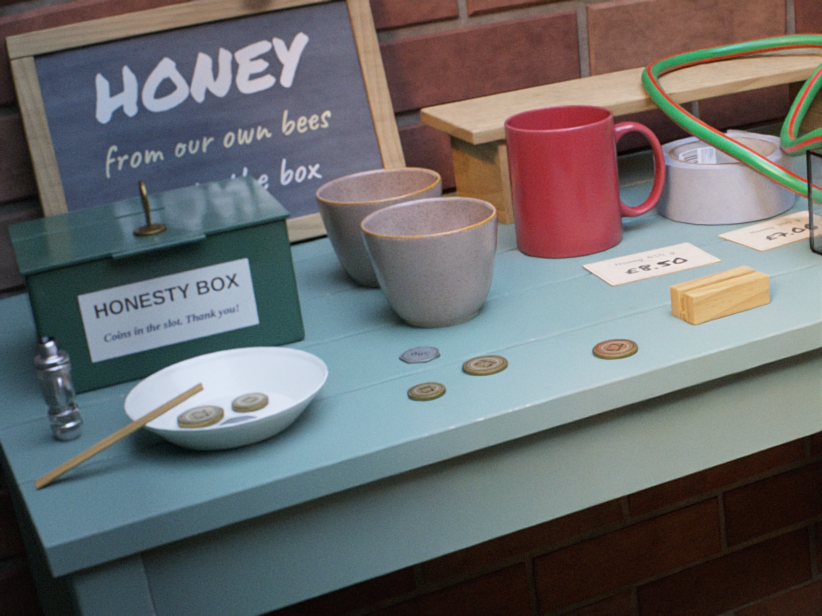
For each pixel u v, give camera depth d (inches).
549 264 44.30
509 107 48.88
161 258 37.14
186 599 32.83
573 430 37.03
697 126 46.62
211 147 46.02
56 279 35.99
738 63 53.18
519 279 43.24
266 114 46.84
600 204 44.51
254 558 33.45
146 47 44.82
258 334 39.06
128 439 34.56
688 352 37.59
